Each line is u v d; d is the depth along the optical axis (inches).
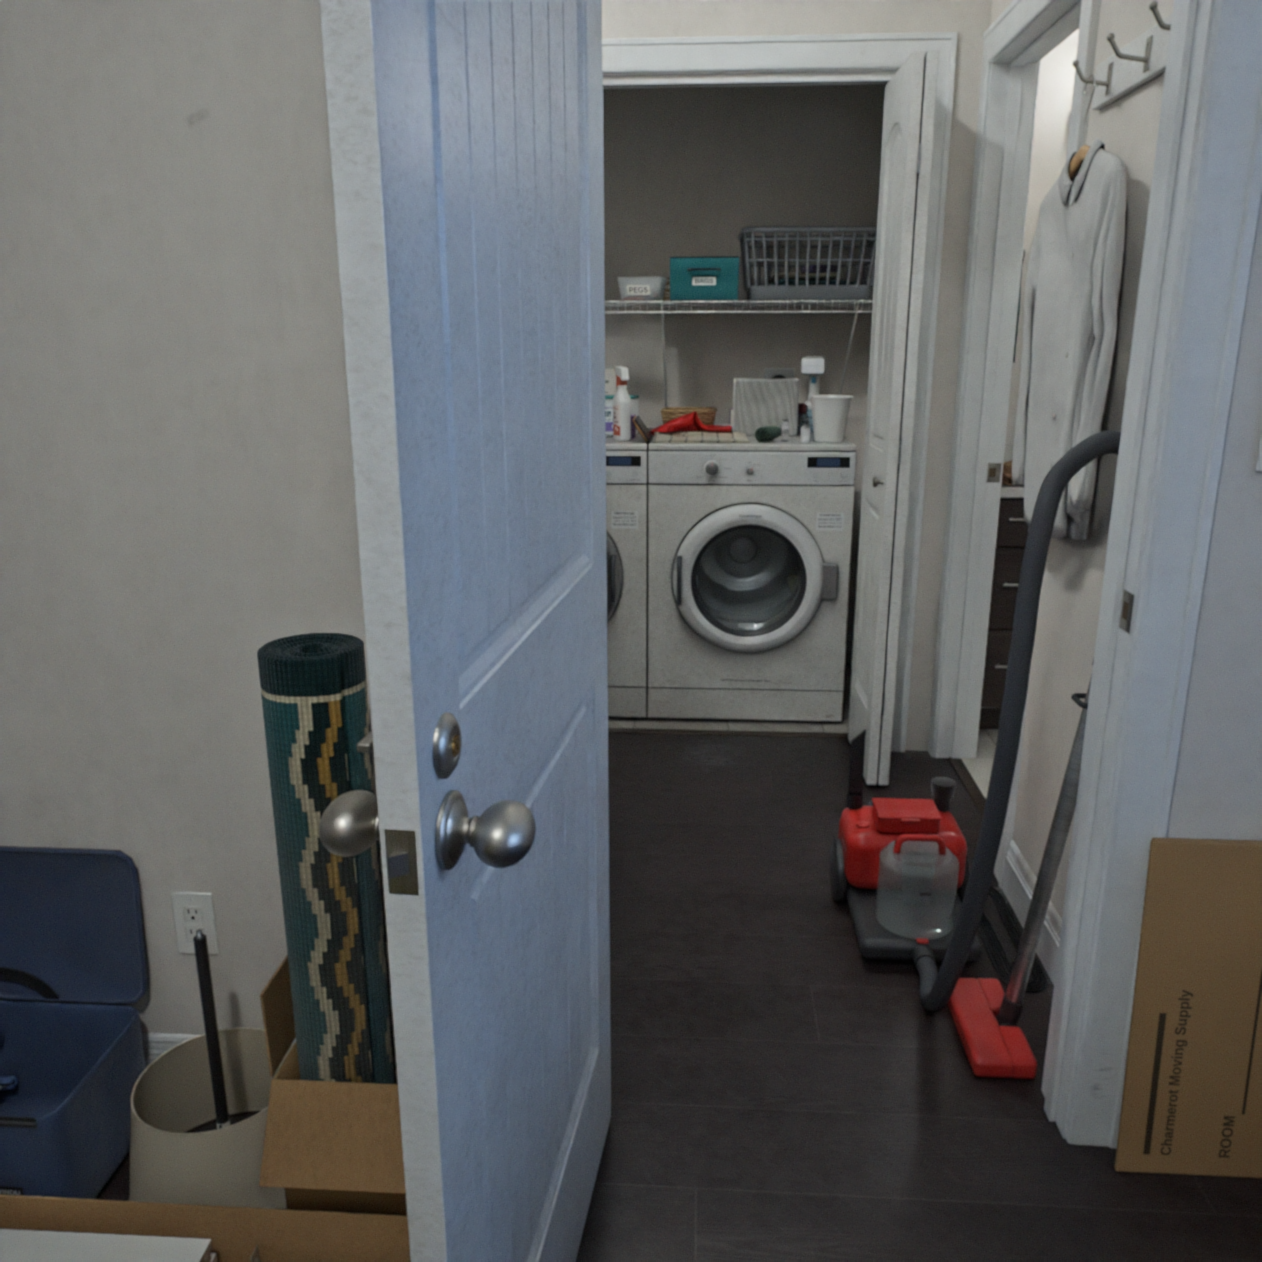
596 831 62.21
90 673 66.56
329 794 55.09
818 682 144.82
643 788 126.30
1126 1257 61.86
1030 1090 75.58
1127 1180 67.50
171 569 64.34
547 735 48.39
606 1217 64.71
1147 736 62.59
